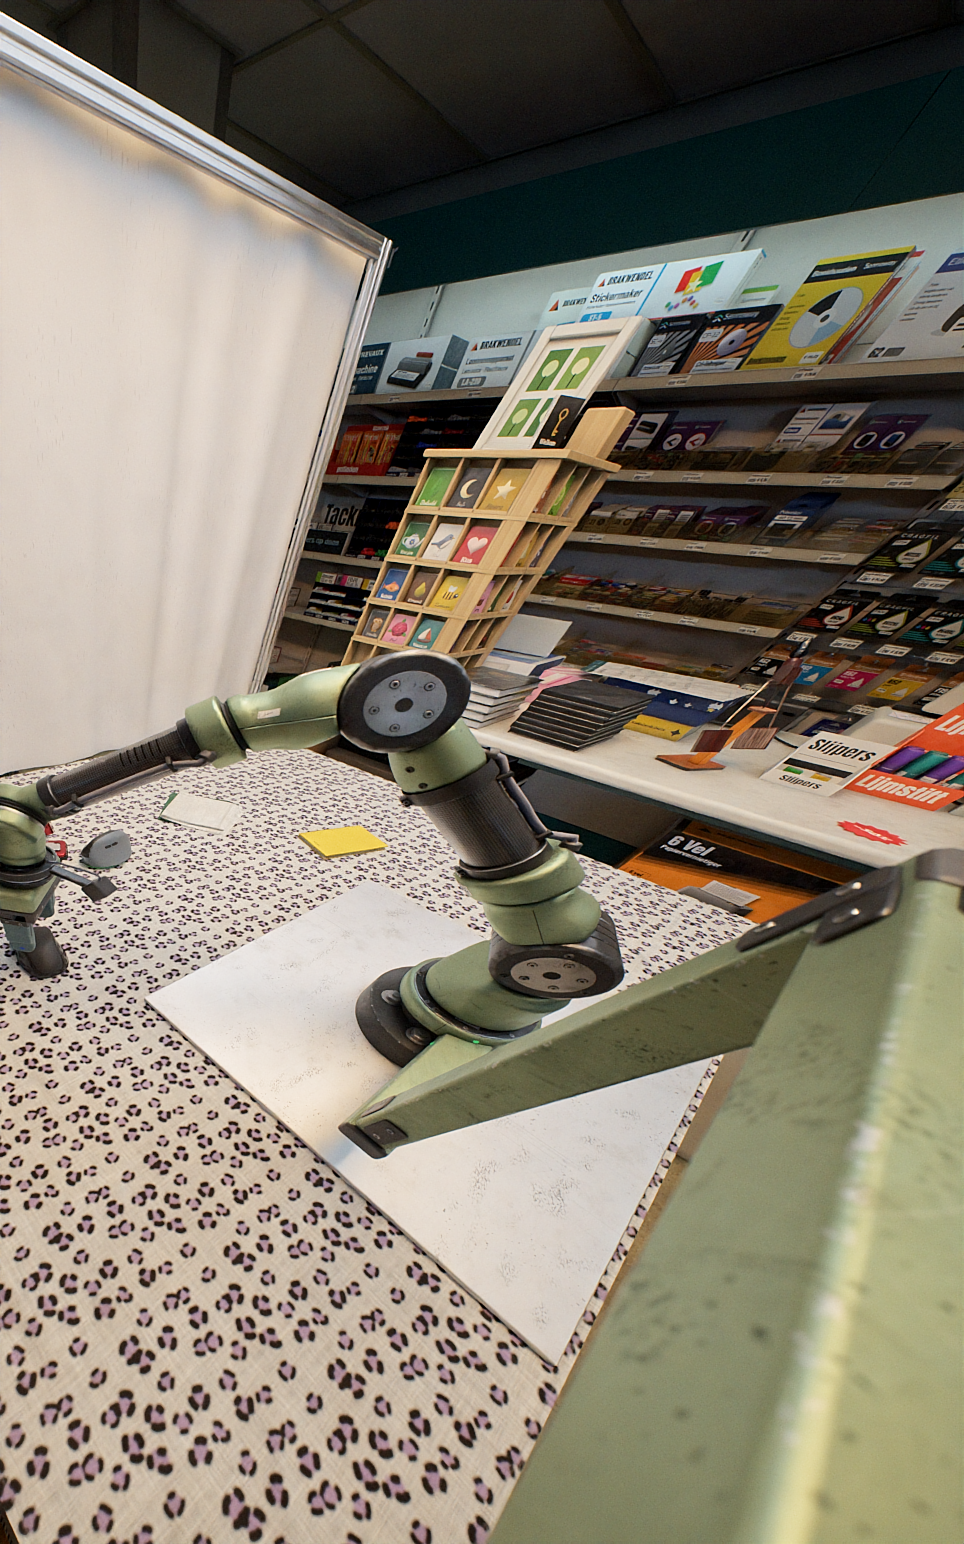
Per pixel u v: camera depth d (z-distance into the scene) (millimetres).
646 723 1118
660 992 180
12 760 1030
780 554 1617
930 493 1517
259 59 1470
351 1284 384
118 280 590
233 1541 285
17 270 534
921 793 881
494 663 1289
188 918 713
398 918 732
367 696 290
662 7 1240
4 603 788
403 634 1115
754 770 988
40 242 528
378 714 295
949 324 1257
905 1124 67
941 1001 86
